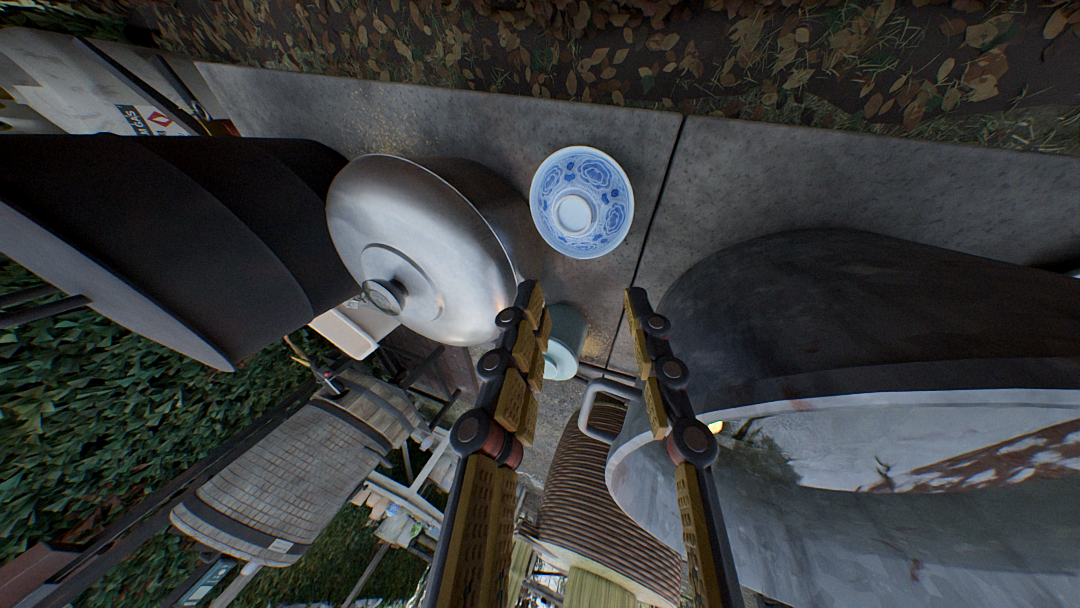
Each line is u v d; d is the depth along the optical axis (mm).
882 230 219
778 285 159
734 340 141
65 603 883
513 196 283
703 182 240
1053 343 75
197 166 241
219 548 881
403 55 719
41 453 942
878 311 109
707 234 267
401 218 206
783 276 166
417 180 201
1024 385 65
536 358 127
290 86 323
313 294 318
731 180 232
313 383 1604
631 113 226
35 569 871
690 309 210
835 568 248
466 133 286
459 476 71
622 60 574
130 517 1045
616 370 457
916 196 200
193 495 964
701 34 515
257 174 272
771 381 100
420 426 1699
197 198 230
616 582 467
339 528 2324
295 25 758
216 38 877
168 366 1197
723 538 65
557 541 488
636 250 304
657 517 261
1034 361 68
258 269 260
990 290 102
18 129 659
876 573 235
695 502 69
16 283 840
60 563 913
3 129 760
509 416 88
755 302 158
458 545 60
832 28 459
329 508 1141
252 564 1051
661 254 297
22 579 853
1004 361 70
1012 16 399
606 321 391
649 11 420
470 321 263
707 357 145
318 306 338
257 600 1832
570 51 594
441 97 271
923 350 86
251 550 922
